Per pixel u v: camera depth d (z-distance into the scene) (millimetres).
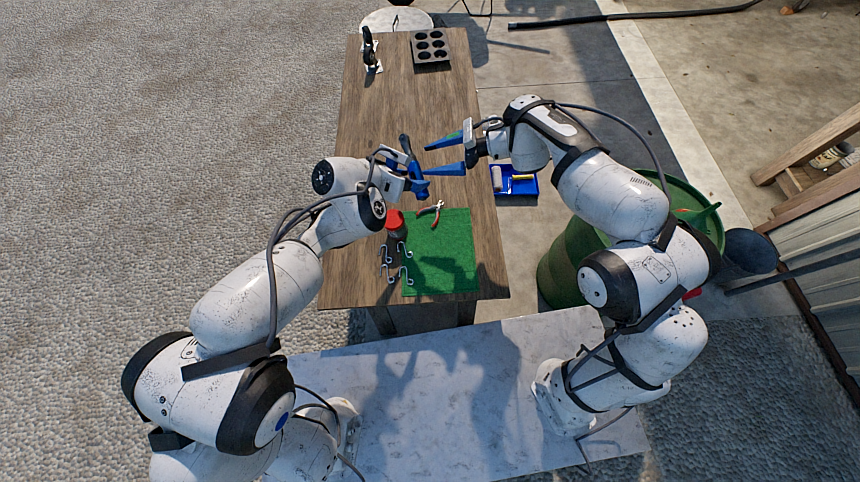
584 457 879
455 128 1282
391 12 1900
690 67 2513
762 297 1681
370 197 614
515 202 1986
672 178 1165
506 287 978
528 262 1803
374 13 1900
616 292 429
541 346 1018
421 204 1122
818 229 1553
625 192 450
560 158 548
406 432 921
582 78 2486
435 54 1469
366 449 904
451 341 1032
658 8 2884
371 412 946
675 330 434
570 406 625
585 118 2294
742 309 1656
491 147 792
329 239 658
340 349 1029
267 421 359
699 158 2106
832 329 1521
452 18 2893
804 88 2376
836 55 2535
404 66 1464
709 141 2169
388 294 978
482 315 1675
